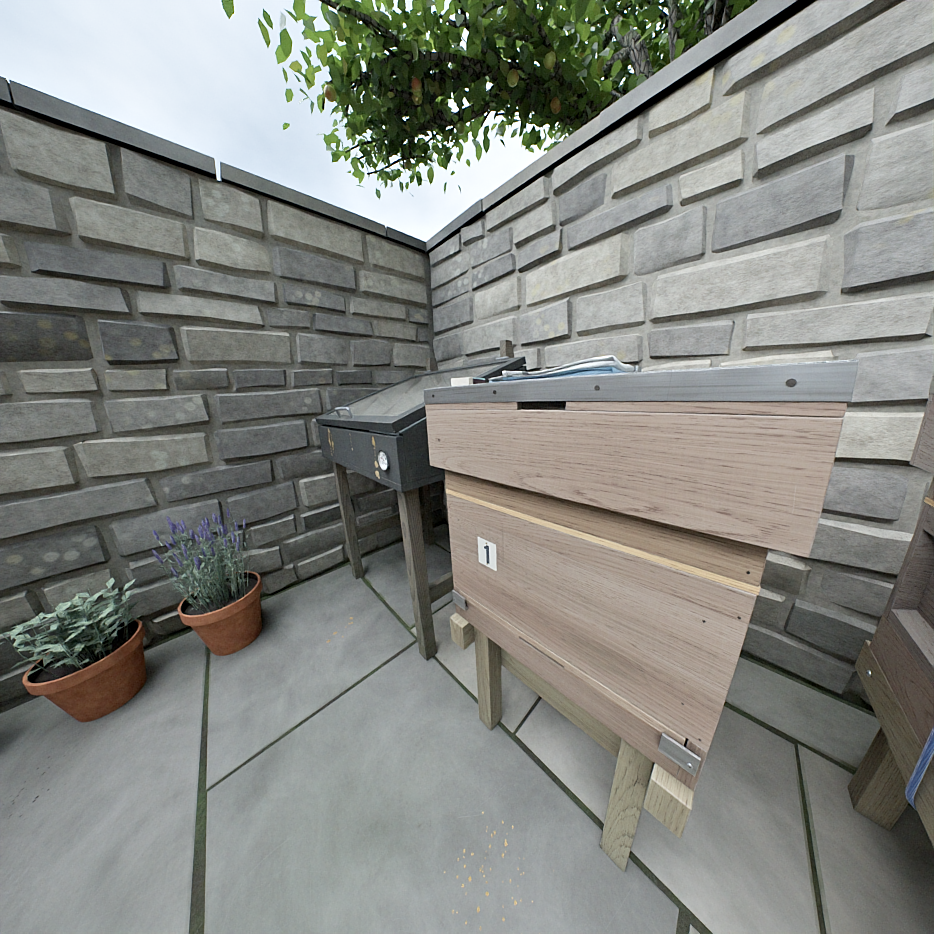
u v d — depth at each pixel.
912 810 0.417
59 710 0.645
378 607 1.069
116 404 0.761
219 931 0.347
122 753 0.563
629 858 0.413
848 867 0.371
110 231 0.696
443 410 0.469
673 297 0.741
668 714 0.293
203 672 0.776
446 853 0.430
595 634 0.350
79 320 0.687
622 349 0.876
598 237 0.859
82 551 0.736
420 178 1.531
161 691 0.711
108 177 0.674
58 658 0.645
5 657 0.641
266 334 1.022
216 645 0.812
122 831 0.443
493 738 0.610
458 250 1.317
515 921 0.358
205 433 0.936
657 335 0.790
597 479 0.295
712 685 0.255
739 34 0.523
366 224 1.225
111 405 0.754
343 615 1.025
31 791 0.487
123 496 0.790
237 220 0.900
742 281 0.629
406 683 0.755
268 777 0.534
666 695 0.291
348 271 1.207
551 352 1.068
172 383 0.855
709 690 0.258
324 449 1.111
